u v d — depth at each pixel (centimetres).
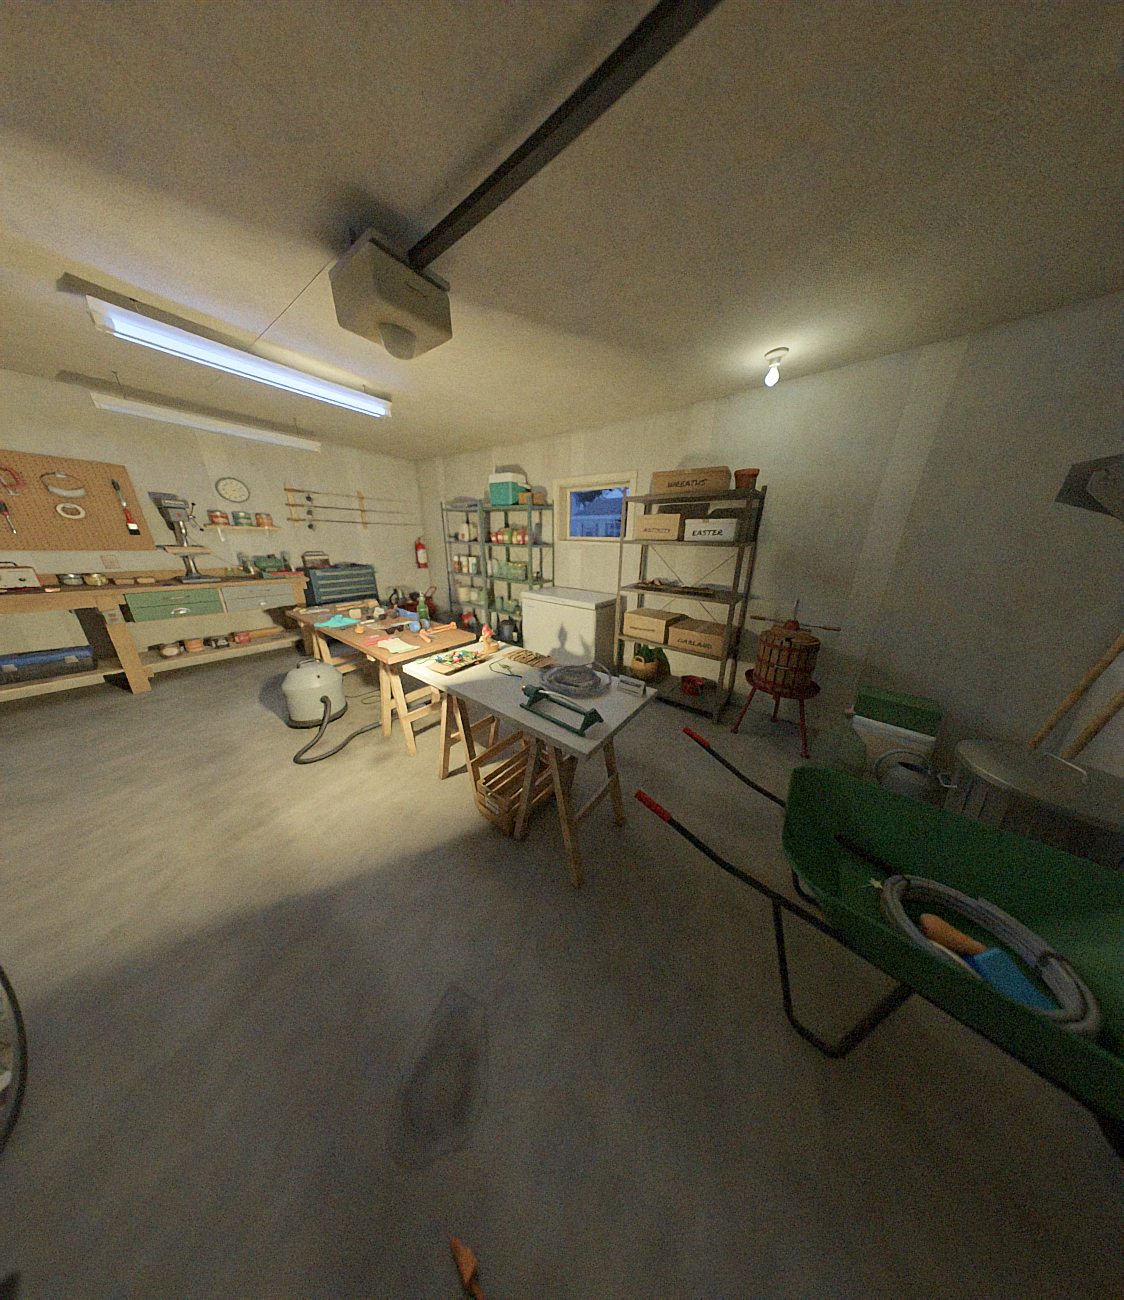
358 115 93.4
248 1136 90.7
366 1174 85.3
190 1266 78.5
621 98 87.8
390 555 497.9
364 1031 105.1
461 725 173.1
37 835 172.5
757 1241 79.7
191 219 127.2
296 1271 77.0
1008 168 108.5
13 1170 90.4
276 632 395.2
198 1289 76.6
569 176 104.1
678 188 107.3
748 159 100.6
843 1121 93.7
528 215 115.7
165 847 163.0
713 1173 85.8
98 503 306.6
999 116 96.3
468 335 181.4
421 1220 80.5
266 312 173.4
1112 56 88.6
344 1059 100.5
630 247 126.7
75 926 135.0
